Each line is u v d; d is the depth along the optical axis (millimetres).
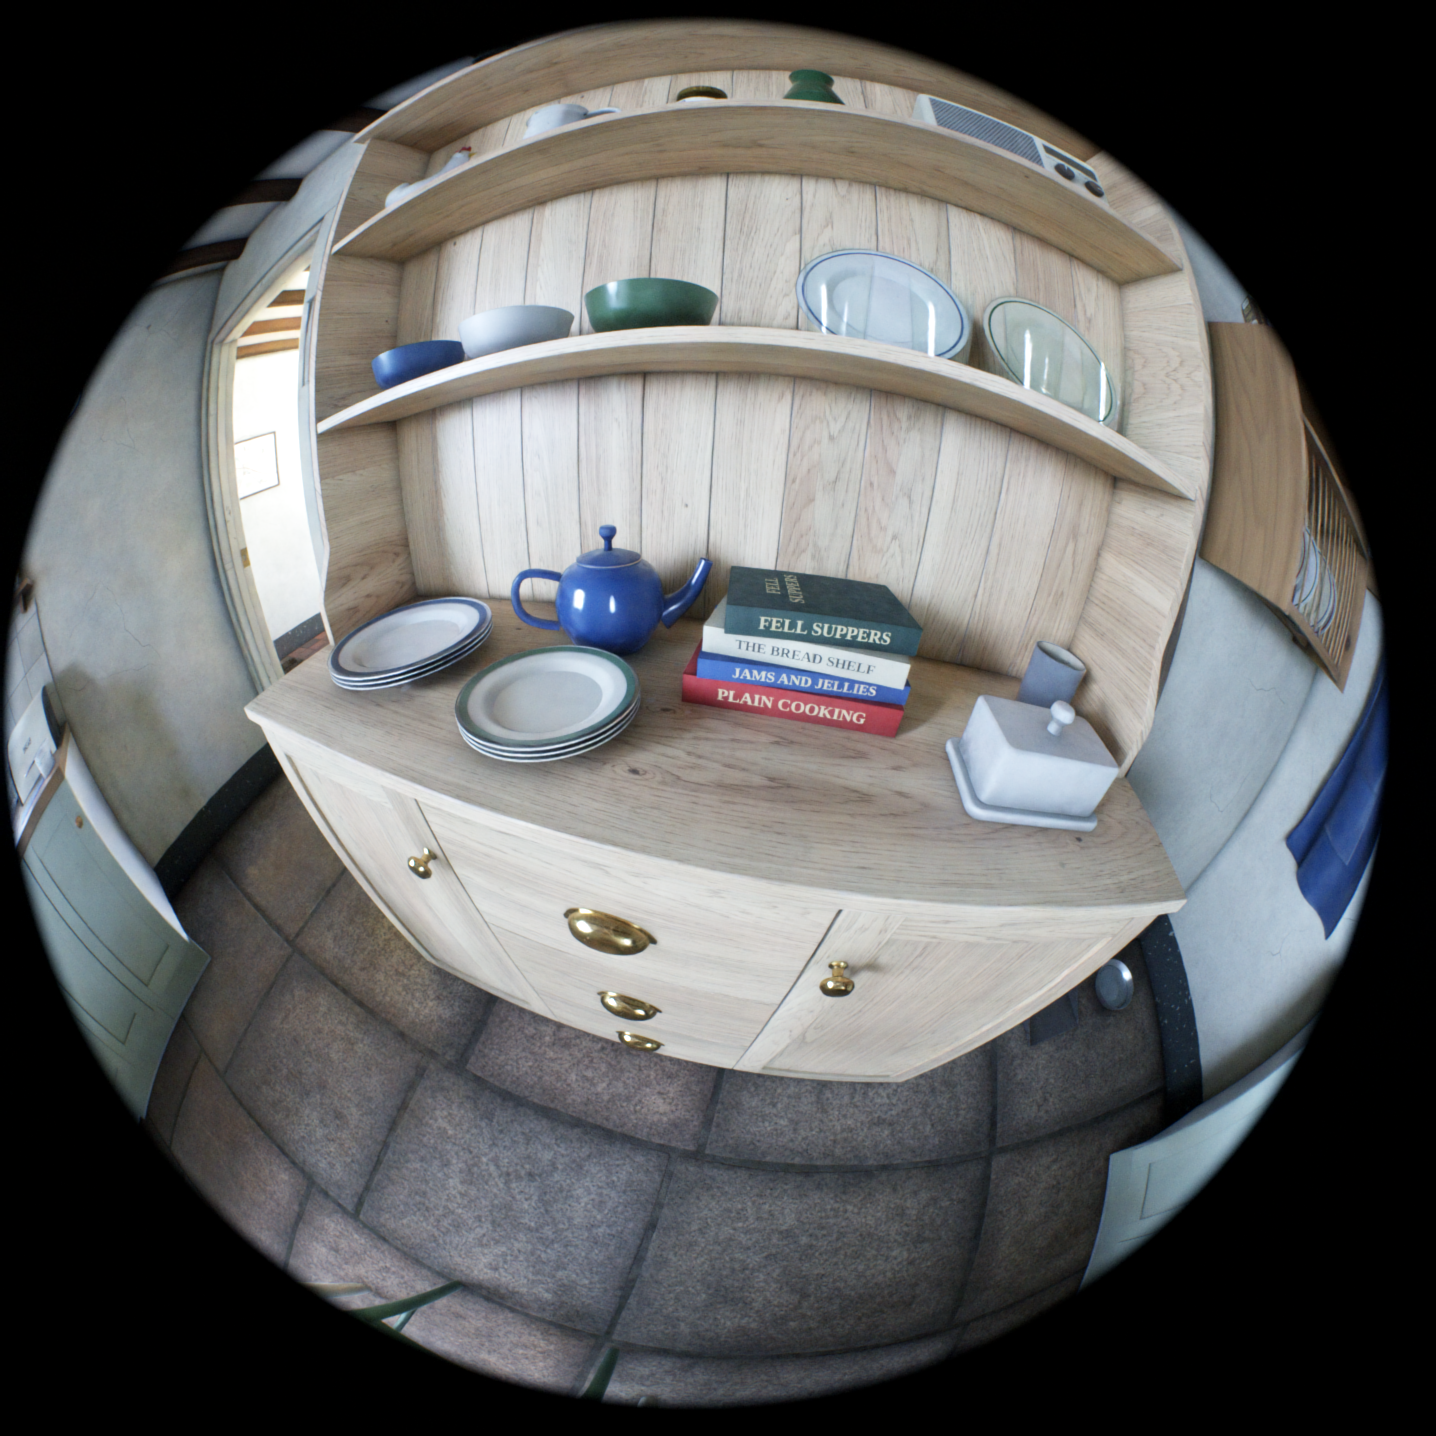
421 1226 295
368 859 569
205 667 949
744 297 374
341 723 399
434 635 545
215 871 903
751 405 461
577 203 294
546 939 482
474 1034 798
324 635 2662
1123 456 237
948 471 443
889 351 263
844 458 473
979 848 305
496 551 656
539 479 573
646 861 302
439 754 373
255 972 688
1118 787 358
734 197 274
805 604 408
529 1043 808
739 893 320
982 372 246
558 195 276
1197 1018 396
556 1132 626
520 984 681
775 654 420
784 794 358
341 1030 679
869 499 495
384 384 372
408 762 359
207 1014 458
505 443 547
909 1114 649
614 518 588
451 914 571
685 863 297
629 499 568
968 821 330
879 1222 407
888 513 498
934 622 561
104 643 385
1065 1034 707
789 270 338
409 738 388
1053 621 500
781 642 411
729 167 230
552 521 609
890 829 326
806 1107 705
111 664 437
